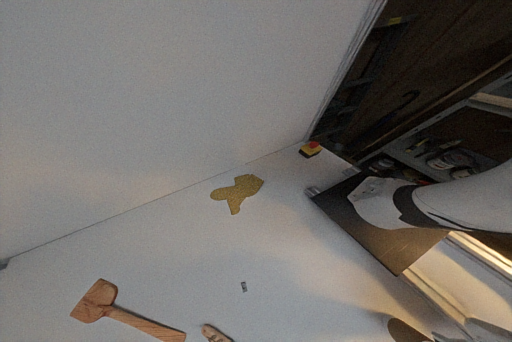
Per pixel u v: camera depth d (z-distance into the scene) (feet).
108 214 1.314
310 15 0.605
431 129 3.017
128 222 1.344
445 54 2.339
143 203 1.436
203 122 0.857
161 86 0.587
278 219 1.264
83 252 1.198
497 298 0.861
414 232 1.003
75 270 1.116
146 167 0.982
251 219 1.281
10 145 0.533
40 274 1.115
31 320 0.944
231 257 1.099
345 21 0.699
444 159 2.365
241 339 0.827
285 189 1.458
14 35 0.347
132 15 0.399
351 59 0.893
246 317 0.883
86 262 1.147
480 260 0.946
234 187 1.486
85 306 0.945
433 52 2.428
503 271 0.866
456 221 0.594
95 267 1.120
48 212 0.937
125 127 0.670
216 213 1.341
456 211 0.573
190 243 1.185
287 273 1.011
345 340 0.798
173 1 0.410
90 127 0.602
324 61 0.864
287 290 0.952
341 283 0.956
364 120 4.130
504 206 0.455
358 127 4.420
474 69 2.198
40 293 1.036
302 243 1.127
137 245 1.205
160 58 0.508
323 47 0.774
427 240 0.966
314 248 1.099
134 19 0.407
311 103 1.210
